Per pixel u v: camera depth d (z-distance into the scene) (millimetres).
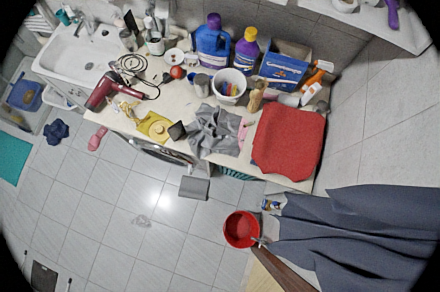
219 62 987
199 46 920
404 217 261
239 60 959
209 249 1647
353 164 671
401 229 307
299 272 775
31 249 1554
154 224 1680
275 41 863
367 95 702
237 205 1750
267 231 1393
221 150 939
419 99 446
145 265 1590
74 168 1771
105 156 1813
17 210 1635
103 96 933
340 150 789
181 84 1024
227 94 965
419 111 439
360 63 814
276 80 965
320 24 794
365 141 641
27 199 1670
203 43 889
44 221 1631
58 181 1734
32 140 1820
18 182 1705
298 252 670
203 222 1701
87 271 1548
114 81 947
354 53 861
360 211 364
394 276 290
